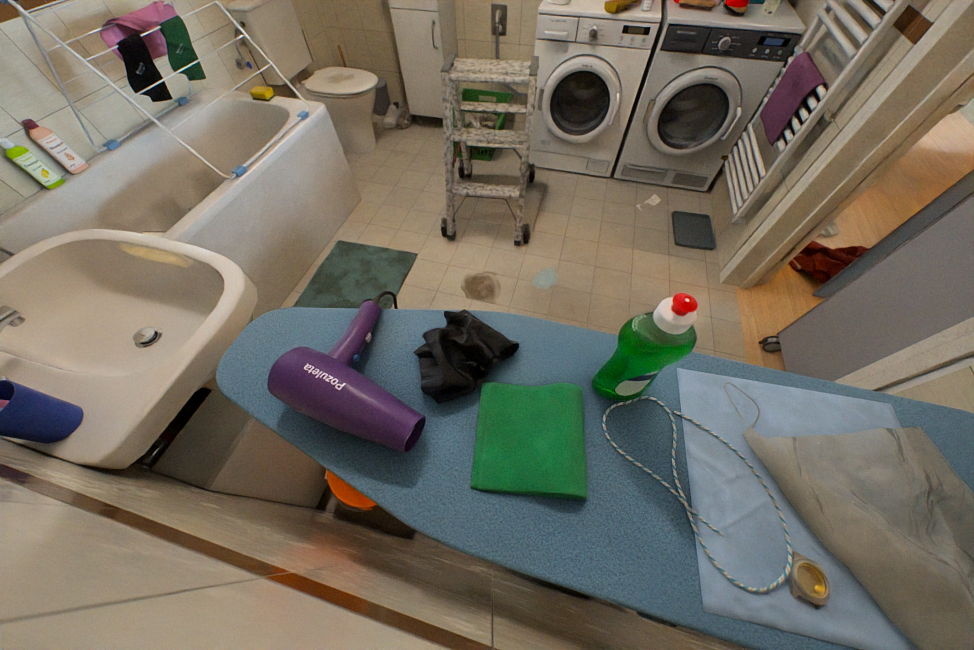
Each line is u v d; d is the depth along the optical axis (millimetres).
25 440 537
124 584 191
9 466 372
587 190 2241
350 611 265
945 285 918
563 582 378
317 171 1775
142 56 1168
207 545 316
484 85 2591
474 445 459
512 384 500
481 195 1771
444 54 2246
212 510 511
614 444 455
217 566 271
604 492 427
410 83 2429
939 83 986
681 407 485
